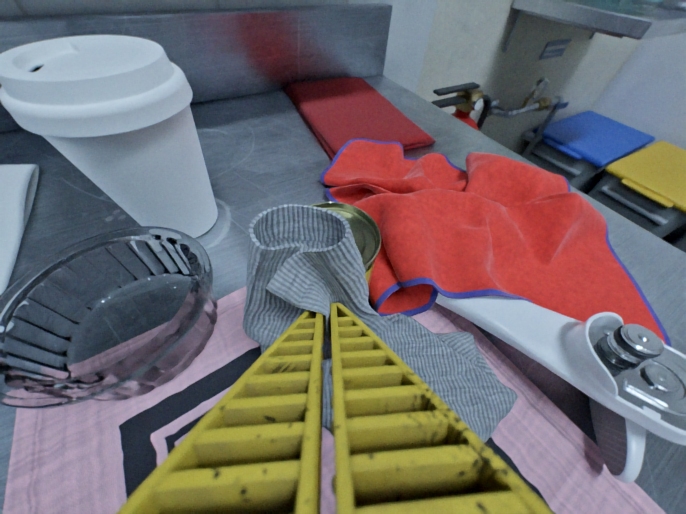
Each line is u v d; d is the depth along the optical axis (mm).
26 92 123
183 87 159
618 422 139
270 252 100
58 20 278
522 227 242
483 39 599
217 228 239
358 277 114
